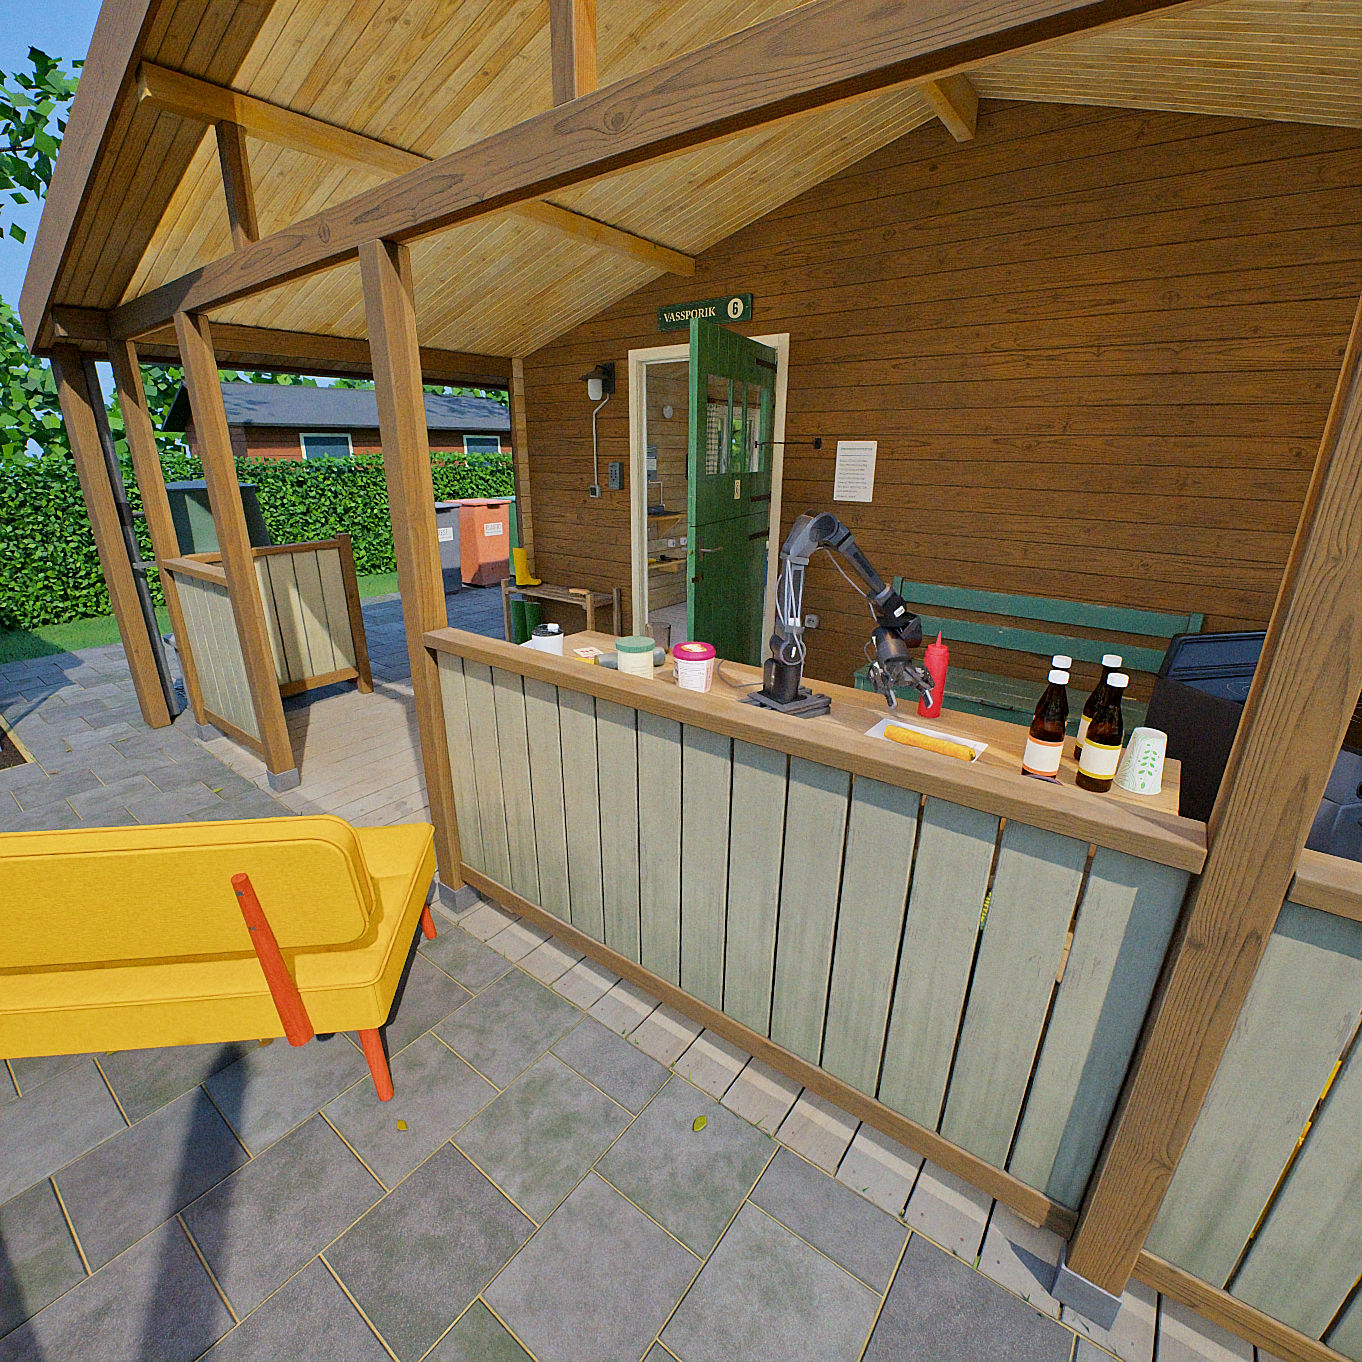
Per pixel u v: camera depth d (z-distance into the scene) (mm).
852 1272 1218
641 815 1559
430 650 1904
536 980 1924
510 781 1855
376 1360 1082
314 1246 1247
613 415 4243
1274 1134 914
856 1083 1372
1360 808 1418
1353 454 674
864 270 3109
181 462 6358
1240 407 2431
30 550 5644
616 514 4446
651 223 3174
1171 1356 1079
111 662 4770
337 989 1396
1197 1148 985
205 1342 1094
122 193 2165
